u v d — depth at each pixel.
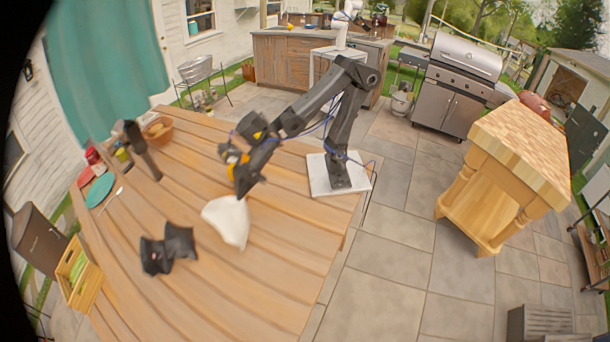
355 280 1.254
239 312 0.433
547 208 0.855
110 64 0.217
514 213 1.543
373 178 1.875
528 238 1.637
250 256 0.545
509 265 1.425
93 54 0.160
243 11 2.895
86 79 0.170
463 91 1.995
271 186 0.729
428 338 1.032
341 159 0.712
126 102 0.313
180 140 0.825
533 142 1.059
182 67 1.656
